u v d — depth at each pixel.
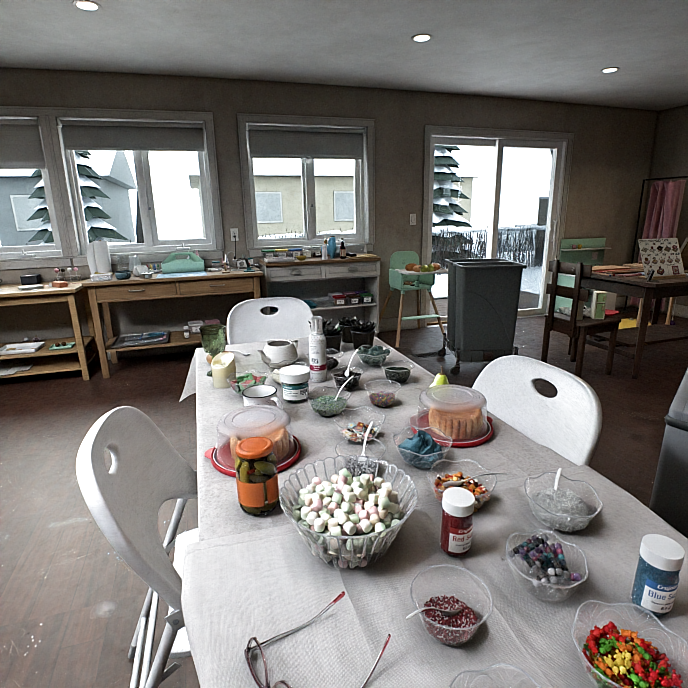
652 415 2.826
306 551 0.717
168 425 2.833
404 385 1.412
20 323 3.886
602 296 3.370
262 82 3.987
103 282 3.473
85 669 1.286
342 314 4.770
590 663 0.509
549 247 5.433
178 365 3.985
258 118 4.042
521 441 1.052
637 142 5.410
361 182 4.602
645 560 0.574
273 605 0.619
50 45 3.008
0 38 2.850
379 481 0.754
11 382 3.638
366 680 0.510
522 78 4.044
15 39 2.879
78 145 3.724
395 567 0.682
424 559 0.697
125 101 3.705
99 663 1.304
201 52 3.251
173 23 2.742
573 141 5.107
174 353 4.340
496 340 3.512
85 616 1.464
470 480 0.846
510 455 0.993
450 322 3.818
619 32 2.986
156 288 3.638
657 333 3.826
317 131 4.266
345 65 3.624
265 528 0.776
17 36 2.833
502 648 0.550
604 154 5.305
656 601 0.571
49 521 1.938
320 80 4.020
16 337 3.904
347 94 4.236
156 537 0.931
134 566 0.767
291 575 0.670
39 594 1.552
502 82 4.167
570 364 3.803
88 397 3.302
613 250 5.724
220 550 0.722
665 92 4.531
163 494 1.078
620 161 5.403
